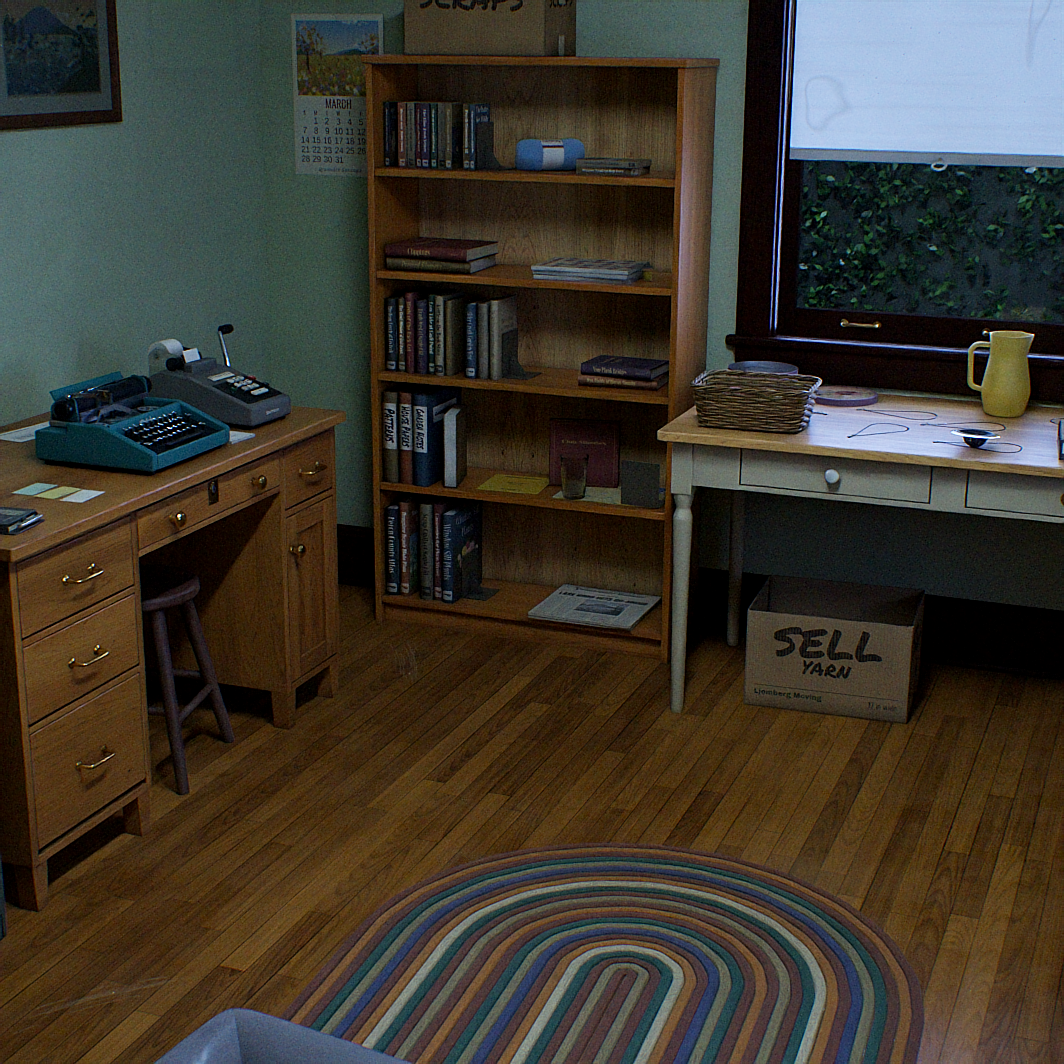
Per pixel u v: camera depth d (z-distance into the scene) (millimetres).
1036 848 3662
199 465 3737
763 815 3808
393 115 4712
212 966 3172
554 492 4829
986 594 4672
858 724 4320
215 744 4168
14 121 4047
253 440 3973
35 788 3304
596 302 4841
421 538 4943
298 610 4227
